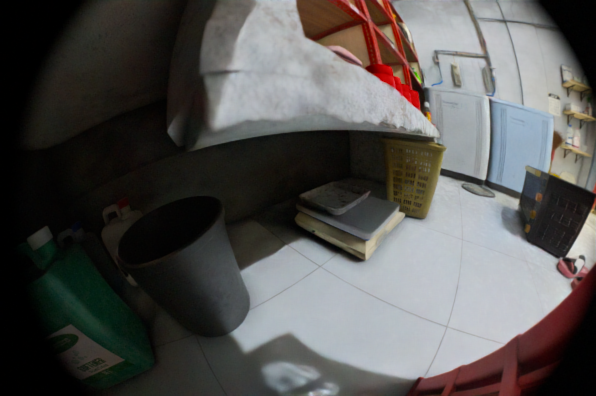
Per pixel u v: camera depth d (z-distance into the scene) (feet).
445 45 2.492
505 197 2.011
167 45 0.355
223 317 0.699
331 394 0.354
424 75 3.823
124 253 0.440
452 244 1.346
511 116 1.300
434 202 2.401
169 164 1.479
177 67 0.244
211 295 0.631
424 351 0.462
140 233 0.699
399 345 0.587
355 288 1.166
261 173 2.495
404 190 2.003
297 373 0.513
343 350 0.659
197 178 1.816
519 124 1.138
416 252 1.413
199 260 0.578
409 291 1.001
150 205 1.360
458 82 2.989
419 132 1.065
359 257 1.415
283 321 0.914
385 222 1.439
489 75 1.734
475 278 0.790
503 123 1.649
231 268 0.844
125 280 0.804
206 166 1.871
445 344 0.427
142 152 1.141
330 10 1.026
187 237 1.128
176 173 1.581
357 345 0.678
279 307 1.037
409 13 2.511
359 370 0.492
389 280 1.172
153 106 1.060
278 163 2.662
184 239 1.111
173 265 0.445
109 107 0.449
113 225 0.653
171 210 1.008
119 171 0.918
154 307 0.711
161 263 0.401
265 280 1.308
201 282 0.580
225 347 0.627
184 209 1.076
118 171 0.905
